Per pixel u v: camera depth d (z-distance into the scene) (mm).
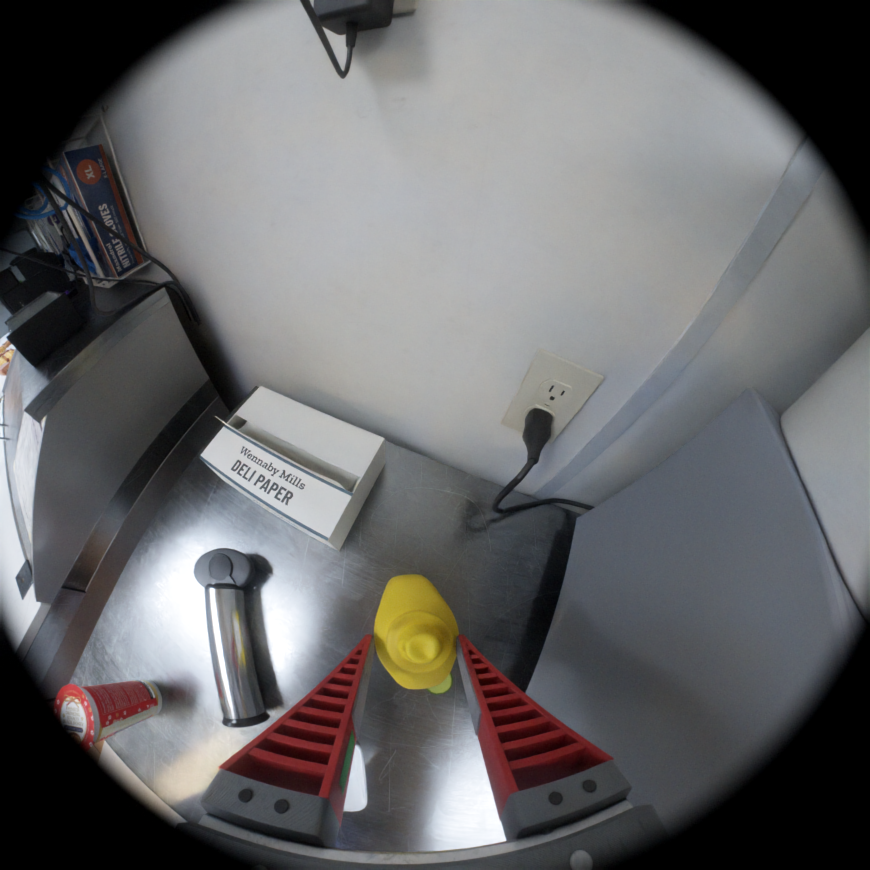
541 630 266
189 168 140
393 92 90
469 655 116
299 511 257
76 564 148
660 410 214
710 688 51
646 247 124
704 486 135
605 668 131
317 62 68
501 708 77
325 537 247
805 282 60
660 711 66
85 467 175
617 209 115
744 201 60
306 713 62
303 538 298
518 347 233
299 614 242
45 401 105
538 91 72
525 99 79
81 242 137
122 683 87
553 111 80
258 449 290
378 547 309
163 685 127
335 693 81
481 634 260
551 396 251
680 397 193
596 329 189
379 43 59
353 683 87
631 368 199
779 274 73
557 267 166
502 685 88
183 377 337
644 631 122
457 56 63
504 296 201
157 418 302
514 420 297
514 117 91
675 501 162
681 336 154
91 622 150
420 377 307
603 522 261
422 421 369
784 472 68
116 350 195
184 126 96
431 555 313
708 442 145
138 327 219
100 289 244
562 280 172
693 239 100
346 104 99
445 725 185
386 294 236
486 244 172
